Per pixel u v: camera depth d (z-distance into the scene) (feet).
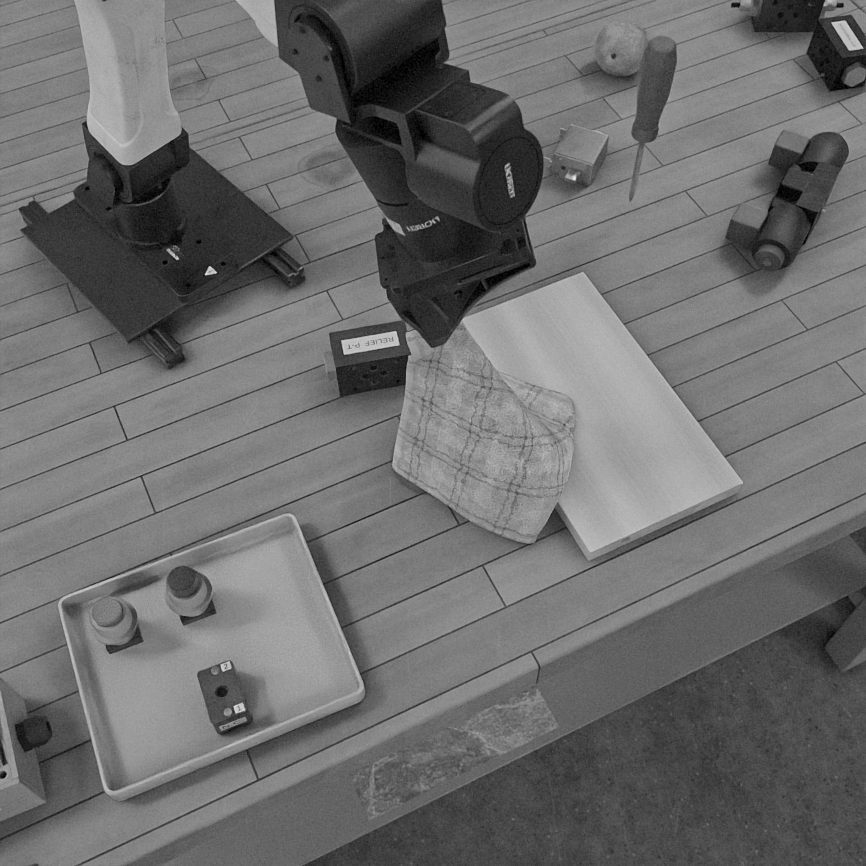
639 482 2.879
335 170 3.659
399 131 1.839
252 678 2.642
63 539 2.884
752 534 2.842
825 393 3.091
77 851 2.432
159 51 2.622
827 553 5.290
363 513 2.906
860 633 5.332
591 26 4.067
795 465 2.958
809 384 3.111
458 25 4.090
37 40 4.100
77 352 3.242
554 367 3.102
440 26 1.868
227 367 3.196
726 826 5.242
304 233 3.497
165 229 3.277
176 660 2.673
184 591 2.571
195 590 2.604
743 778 5.369
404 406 2.752
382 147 1.916
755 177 3.592
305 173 3.655
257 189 3.617
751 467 2.958
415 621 2.726
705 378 3.132
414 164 1.868
